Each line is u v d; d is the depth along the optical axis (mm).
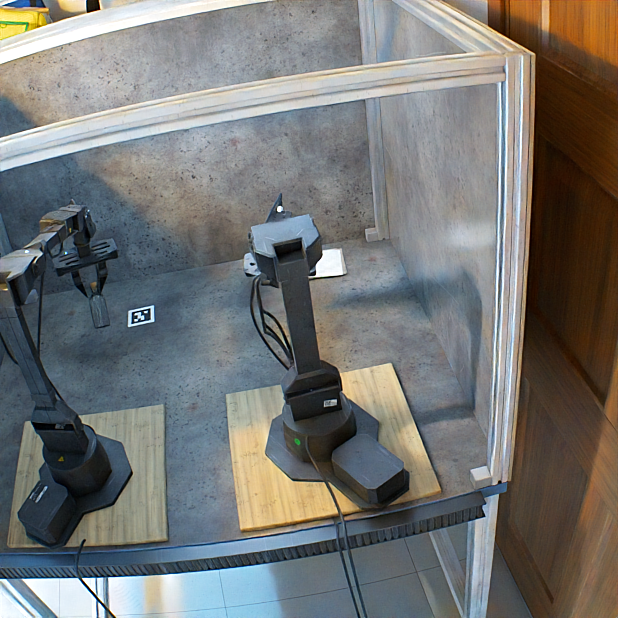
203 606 1673
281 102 673
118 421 1220
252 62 1506
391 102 1478
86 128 623
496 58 710
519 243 841
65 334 1486
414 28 1173
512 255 856
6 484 1049
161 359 1407
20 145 607
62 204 1534
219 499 1072
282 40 1500
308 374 1071
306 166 1675
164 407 1265
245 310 1558
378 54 1524
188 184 1611
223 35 1455
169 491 1082
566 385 1197
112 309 1576
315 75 687
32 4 1539
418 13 1020
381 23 1433
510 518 1696
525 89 737
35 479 1060
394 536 1042
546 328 1257
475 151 971
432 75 708
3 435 1168
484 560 1247
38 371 953
